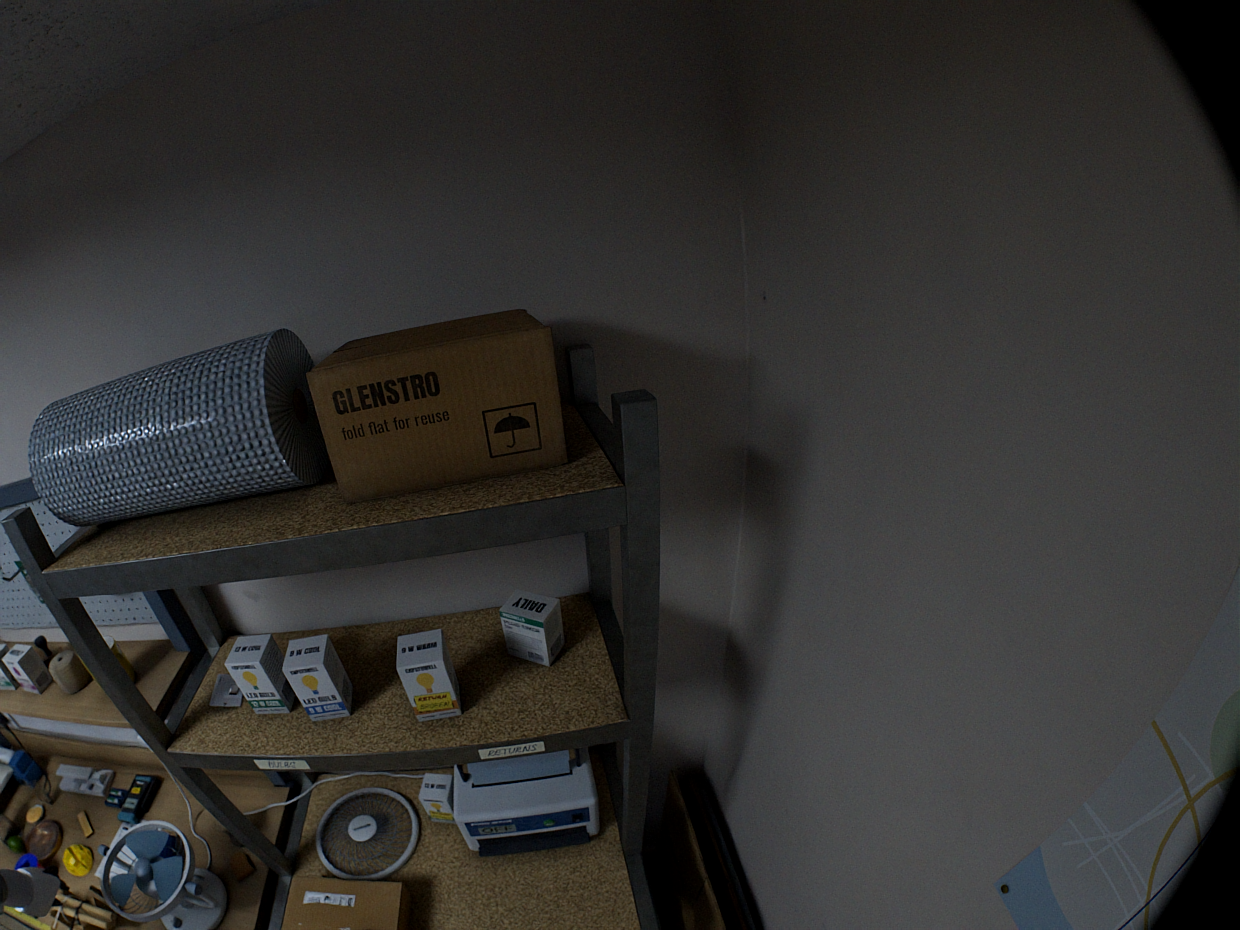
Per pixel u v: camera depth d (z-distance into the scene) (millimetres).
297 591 872
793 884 654
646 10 508
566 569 879
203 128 542
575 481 483
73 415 476
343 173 595
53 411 487
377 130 573
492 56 537
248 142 561
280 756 618
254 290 652
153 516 576
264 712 691
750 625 865
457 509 468
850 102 349
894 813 418
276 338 512
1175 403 119
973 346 302
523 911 740
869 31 278
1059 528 232
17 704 693
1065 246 184
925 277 339
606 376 738
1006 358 268
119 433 467
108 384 504
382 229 632
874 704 485
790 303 581
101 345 658
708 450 798
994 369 283
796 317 575
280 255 635
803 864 629
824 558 597
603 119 581
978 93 204
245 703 716
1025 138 182
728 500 841
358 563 481
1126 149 100
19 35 250
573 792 821
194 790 670
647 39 529
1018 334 250
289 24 491
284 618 898
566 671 712
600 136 592
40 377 665
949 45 205
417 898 783
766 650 801
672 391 753
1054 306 209
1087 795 160
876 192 366
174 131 537
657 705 1062
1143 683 136
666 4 503
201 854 859
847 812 521
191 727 668
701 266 673
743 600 889
